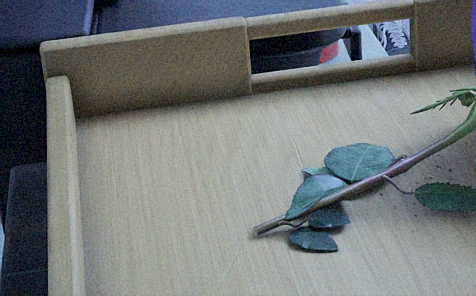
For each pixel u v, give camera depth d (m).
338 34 0.751
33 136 0.753
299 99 0.640
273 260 0.495
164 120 0.630
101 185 0.569
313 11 0.640
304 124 0.611
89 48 0.626
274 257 0.497
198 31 0.631
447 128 0.594
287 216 0.511
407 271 0.480
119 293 0.482
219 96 0.648
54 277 0.448
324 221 0.514
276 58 0.775
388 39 2.353
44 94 0.741
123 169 0.582
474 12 0.547
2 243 1.094
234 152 0.589
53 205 0.499
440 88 0.638
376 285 0.472
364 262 0.488
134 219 0.536
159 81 0.639
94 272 0.498
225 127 0.616
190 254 0.505
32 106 0.744
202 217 0.533
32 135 0.752
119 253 0.511
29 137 0.753
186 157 0.588
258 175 0.565
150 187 0.563
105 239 0.522
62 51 0.624
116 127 0.626
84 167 0.587
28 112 0.745
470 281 0.470
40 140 0.754
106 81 0.635
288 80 0.651
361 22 0.644
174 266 0.497
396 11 0.643
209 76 0.642
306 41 0.737
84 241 0.522
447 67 0.662
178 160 0.586
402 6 0.643
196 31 0.631
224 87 0.647
